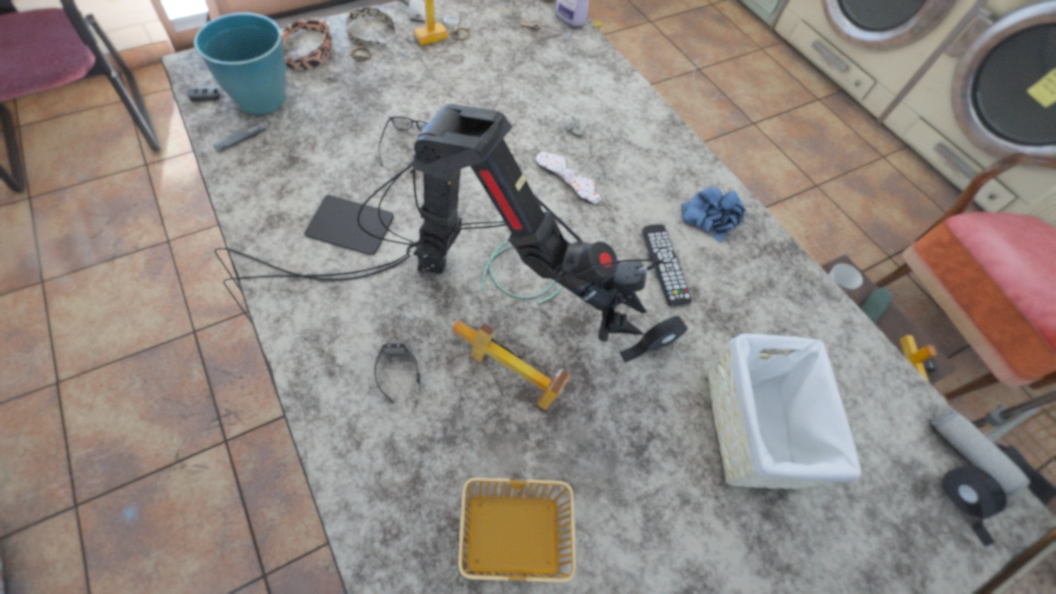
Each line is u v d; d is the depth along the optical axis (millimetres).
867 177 2632
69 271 2105
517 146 1342
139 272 2123
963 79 2383
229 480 1765
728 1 3300
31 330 1976
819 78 2986
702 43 3076
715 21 3189
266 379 1941
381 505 911
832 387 916
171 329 2013
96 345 1964
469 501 894
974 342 1935
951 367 1503
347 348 1047
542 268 937
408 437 970
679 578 884
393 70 1452
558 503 930
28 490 1712
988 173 1829
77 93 2577
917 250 2078
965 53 2346
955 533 947
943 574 913
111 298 2060
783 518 942
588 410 1016
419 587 855
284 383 1005
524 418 1001
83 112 2520
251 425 1857
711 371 1047
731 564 900
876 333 1139
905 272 2176
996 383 2118
